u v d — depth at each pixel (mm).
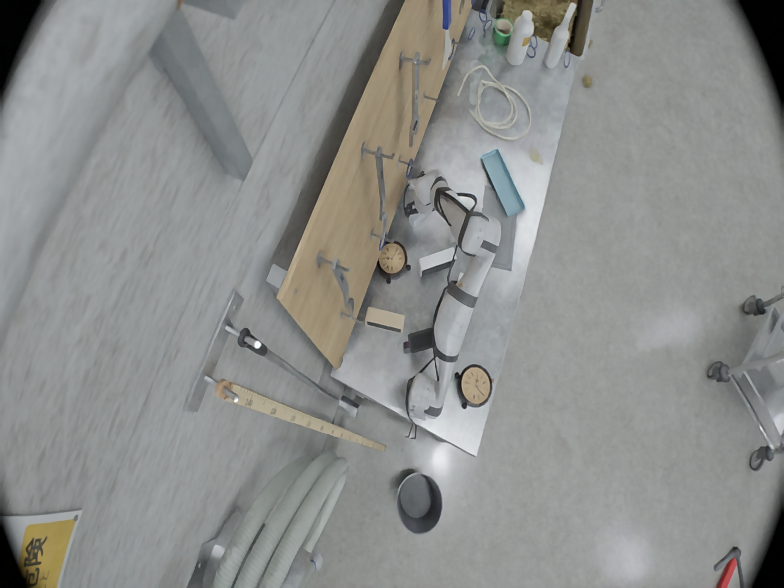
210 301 584
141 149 368
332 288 952
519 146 1655
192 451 665
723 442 2178
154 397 514
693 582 1995
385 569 2067
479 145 1657
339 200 797
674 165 2628
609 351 2325
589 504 2125
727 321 2357
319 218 718
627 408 2244
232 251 602
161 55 343
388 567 2069
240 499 990
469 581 2046
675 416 2225
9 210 160
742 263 2451
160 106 374
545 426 2230
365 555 2084
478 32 1805
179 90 385
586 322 2369
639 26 2941
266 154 609
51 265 305
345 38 746
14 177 160
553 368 2307
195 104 396
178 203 449
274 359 792
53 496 368
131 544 546
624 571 2032
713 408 2229
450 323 1021
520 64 1755
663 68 2839
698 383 2268
